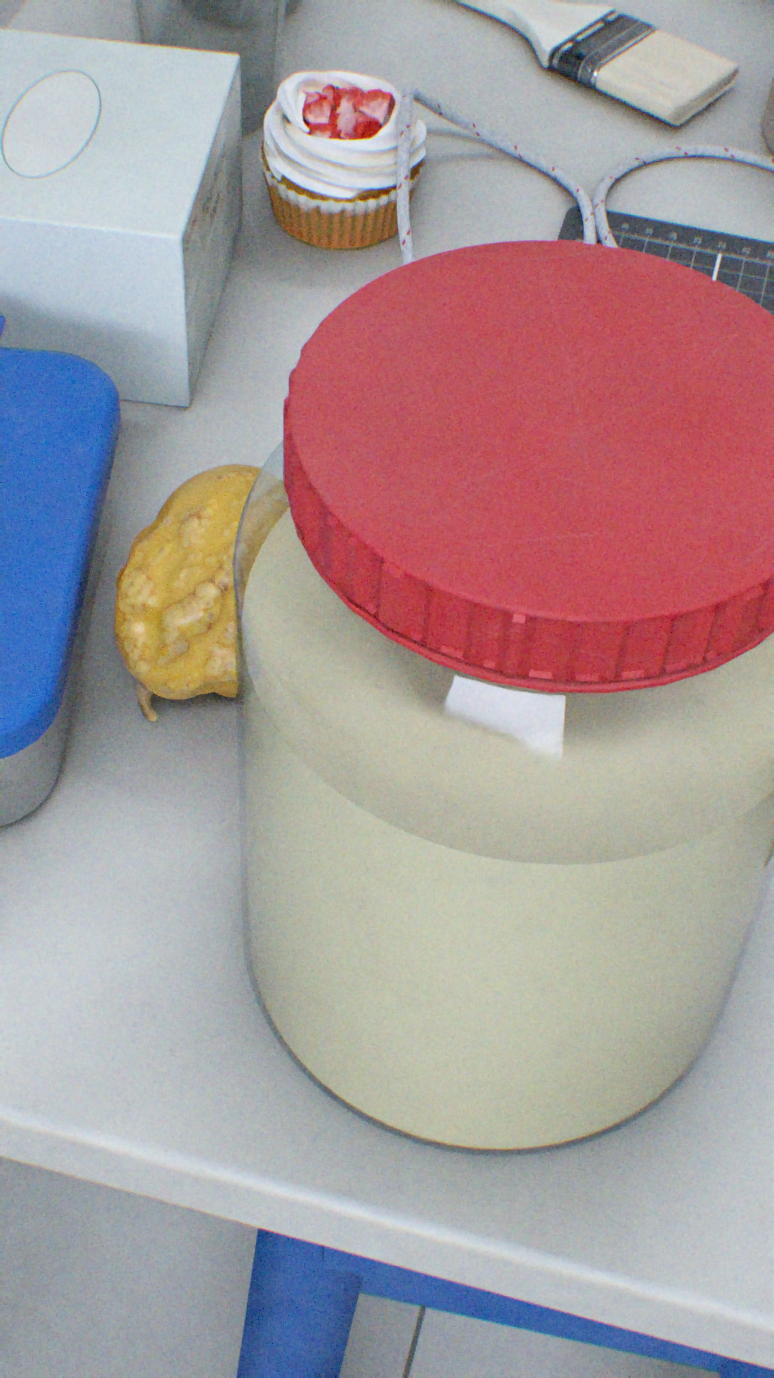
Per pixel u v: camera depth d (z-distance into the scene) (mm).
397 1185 479
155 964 519
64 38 687
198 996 513
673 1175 485
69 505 557
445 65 827
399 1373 1168
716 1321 466
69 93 664
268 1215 489
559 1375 1172
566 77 825
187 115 659
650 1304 469
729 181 779
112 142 646
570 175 776
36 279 633
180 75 675
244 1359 903
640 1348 812
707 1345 478
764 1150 491
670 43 824
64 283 633
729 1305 464
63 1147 490
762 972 527
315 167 707
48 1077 494
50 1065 497
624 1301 471
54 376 594
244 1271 1206
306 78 717
